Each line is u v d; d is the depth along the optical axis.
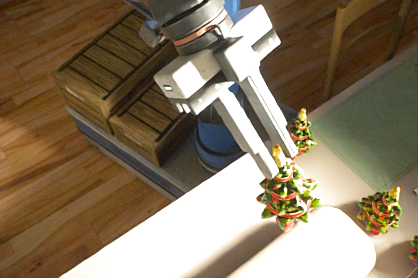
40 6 2.447
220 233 0.898
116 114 1.509
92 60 1.585
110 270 0.862
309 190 0.548
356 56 2.161
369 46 2.197
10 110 2.035
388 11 2.337
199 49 0.403
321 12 2.351
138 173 1.709
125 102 1.566
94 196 1.770
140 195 1.766
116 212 1.727
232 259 0.866
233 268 0.856
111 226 1.694
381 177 0.959
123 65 1.554
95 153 1.886
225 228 0.903
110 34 1.659
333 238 0.779
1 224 1.714
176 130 1.491
